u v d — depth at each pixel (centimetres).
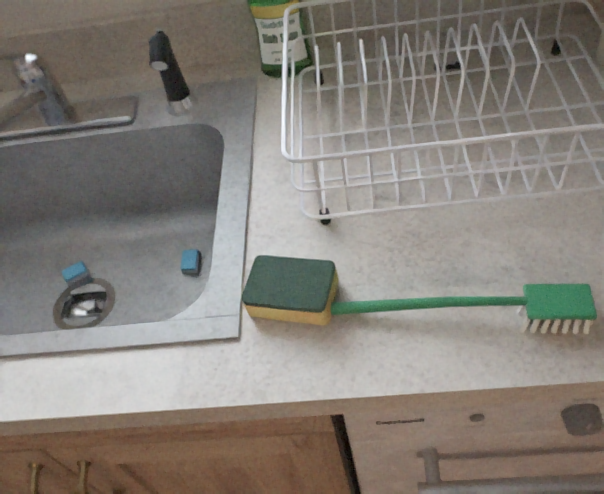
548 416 65.0
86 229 103.3
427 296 63.1
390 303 60.6
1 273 101.0
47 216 102.6
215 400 59.2
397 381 57.6
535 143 75.1
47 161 93.3
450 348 58.9
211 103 89.9
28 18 93.2
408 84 86.5
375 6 89.7
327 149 80.2
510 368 56.7
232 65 96.5
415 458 76.0
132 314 91.6
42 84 85.3
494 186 71.5
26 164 93.8
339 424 81.8
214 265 69.6
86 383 62.7
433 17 91.2
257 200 76.1
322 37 93.8
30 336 67.1
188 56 96.4
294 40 84.8
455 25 92.3
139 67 98.0
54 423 61.9
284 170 78.9
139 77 98.4
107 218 102.2
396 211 68.6
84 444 77.2
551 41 87.9
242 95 90.0
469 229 68.0
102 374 63.1
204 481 89.7
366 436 69.4
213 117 87.7
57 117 89.5
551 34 89.0
